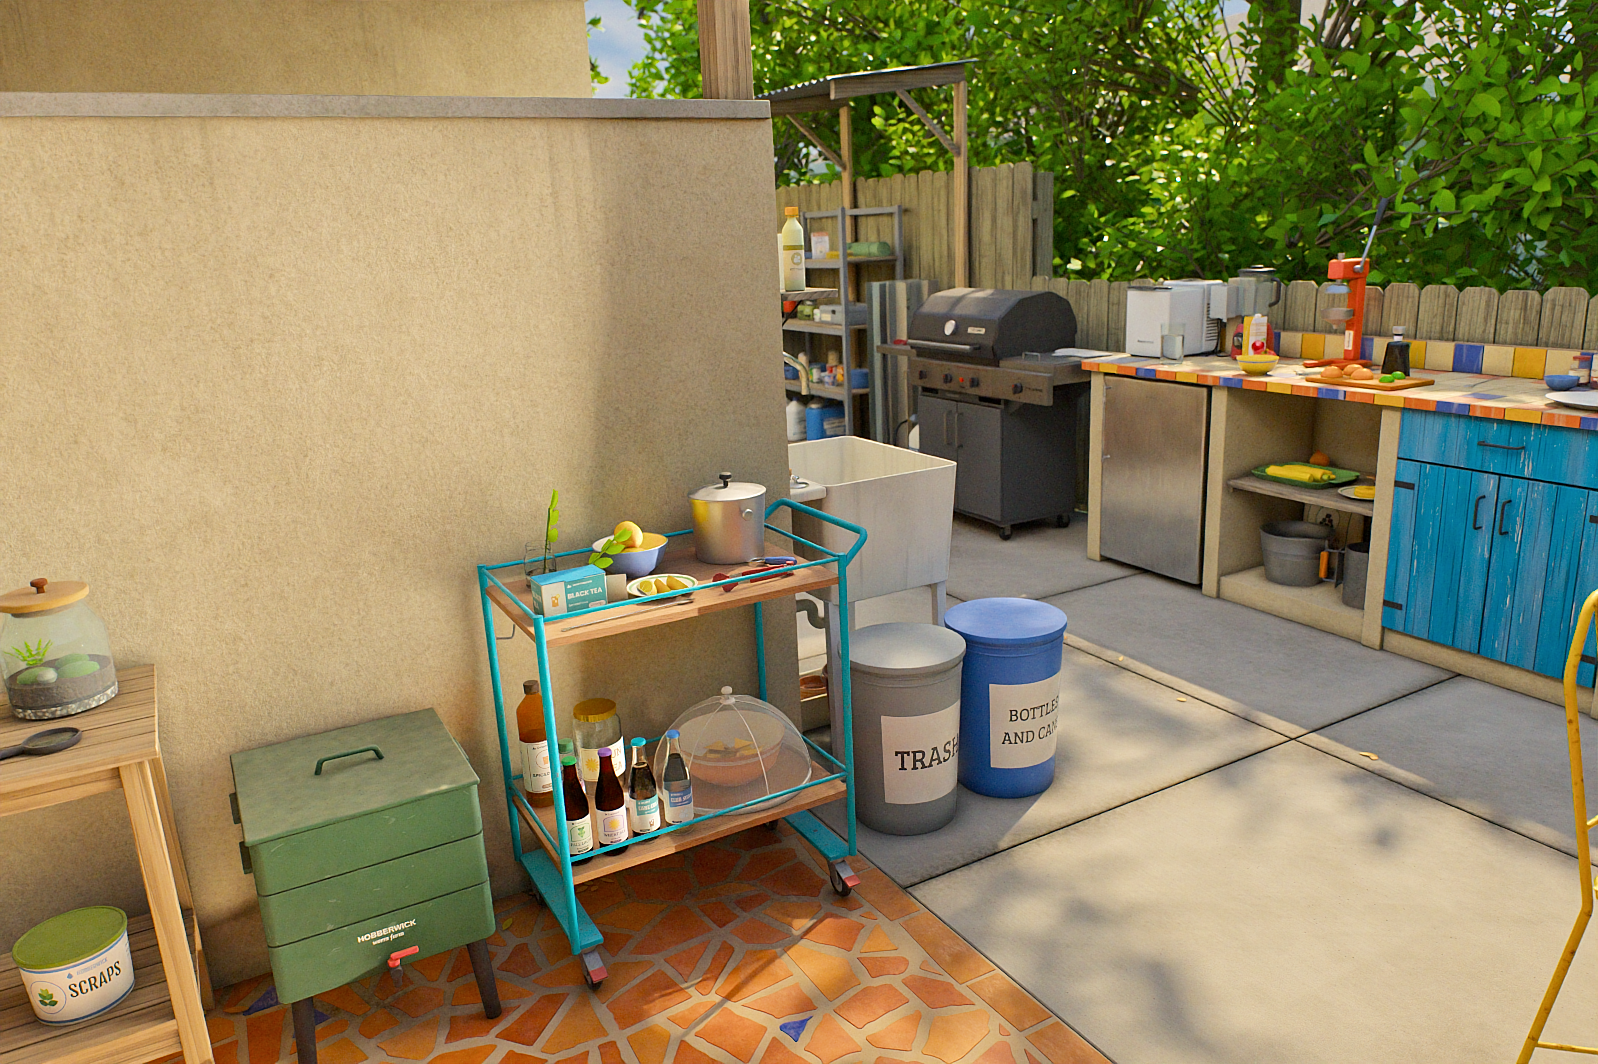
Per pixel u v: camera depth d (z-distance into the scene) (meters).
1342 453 4.497
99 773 1.807
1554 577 3.343
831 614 3.044
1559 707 3.408
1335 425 4.504
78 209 1.990
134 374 2.085
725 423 2.713
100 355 2.052
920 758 2.803
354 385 2.279
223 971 2.391
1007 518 5.390
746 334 2.691
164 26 3.897
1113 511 4.894
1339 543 4.440
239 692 2.292
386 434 2.330
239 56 4.026
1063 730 3.415
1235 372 4.316
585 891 2.690
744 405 2.728
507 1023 2.248
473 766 2.575
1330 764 3.129
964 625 2.977
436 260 2.308
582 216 2.438
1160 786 3.055
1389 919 2.440
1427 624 3.722
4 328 1.973
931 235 6.703
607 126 2.424
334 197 2.190
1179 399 4.466
